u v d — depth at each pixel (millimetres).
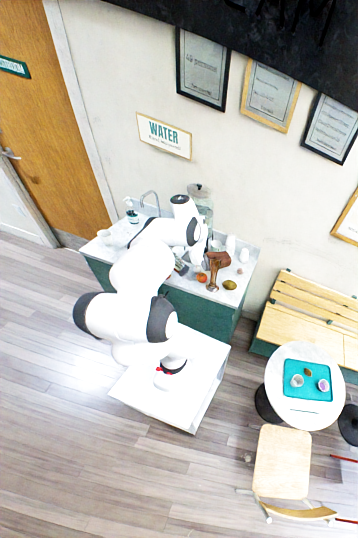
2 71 900
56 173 1366
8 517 944
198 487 1345
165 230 649
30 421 1218
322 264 1533
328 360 1442
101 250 1135
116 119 998
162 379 891
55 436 1227
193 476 1371
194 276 1258
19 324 1497
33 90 968
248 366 1982
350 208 1151
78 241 1908
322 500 1537
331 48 677
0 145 1236
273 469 1197
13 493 1007
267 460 1215
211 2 623
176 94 886
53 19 694
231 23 662
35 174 1393
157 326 428
